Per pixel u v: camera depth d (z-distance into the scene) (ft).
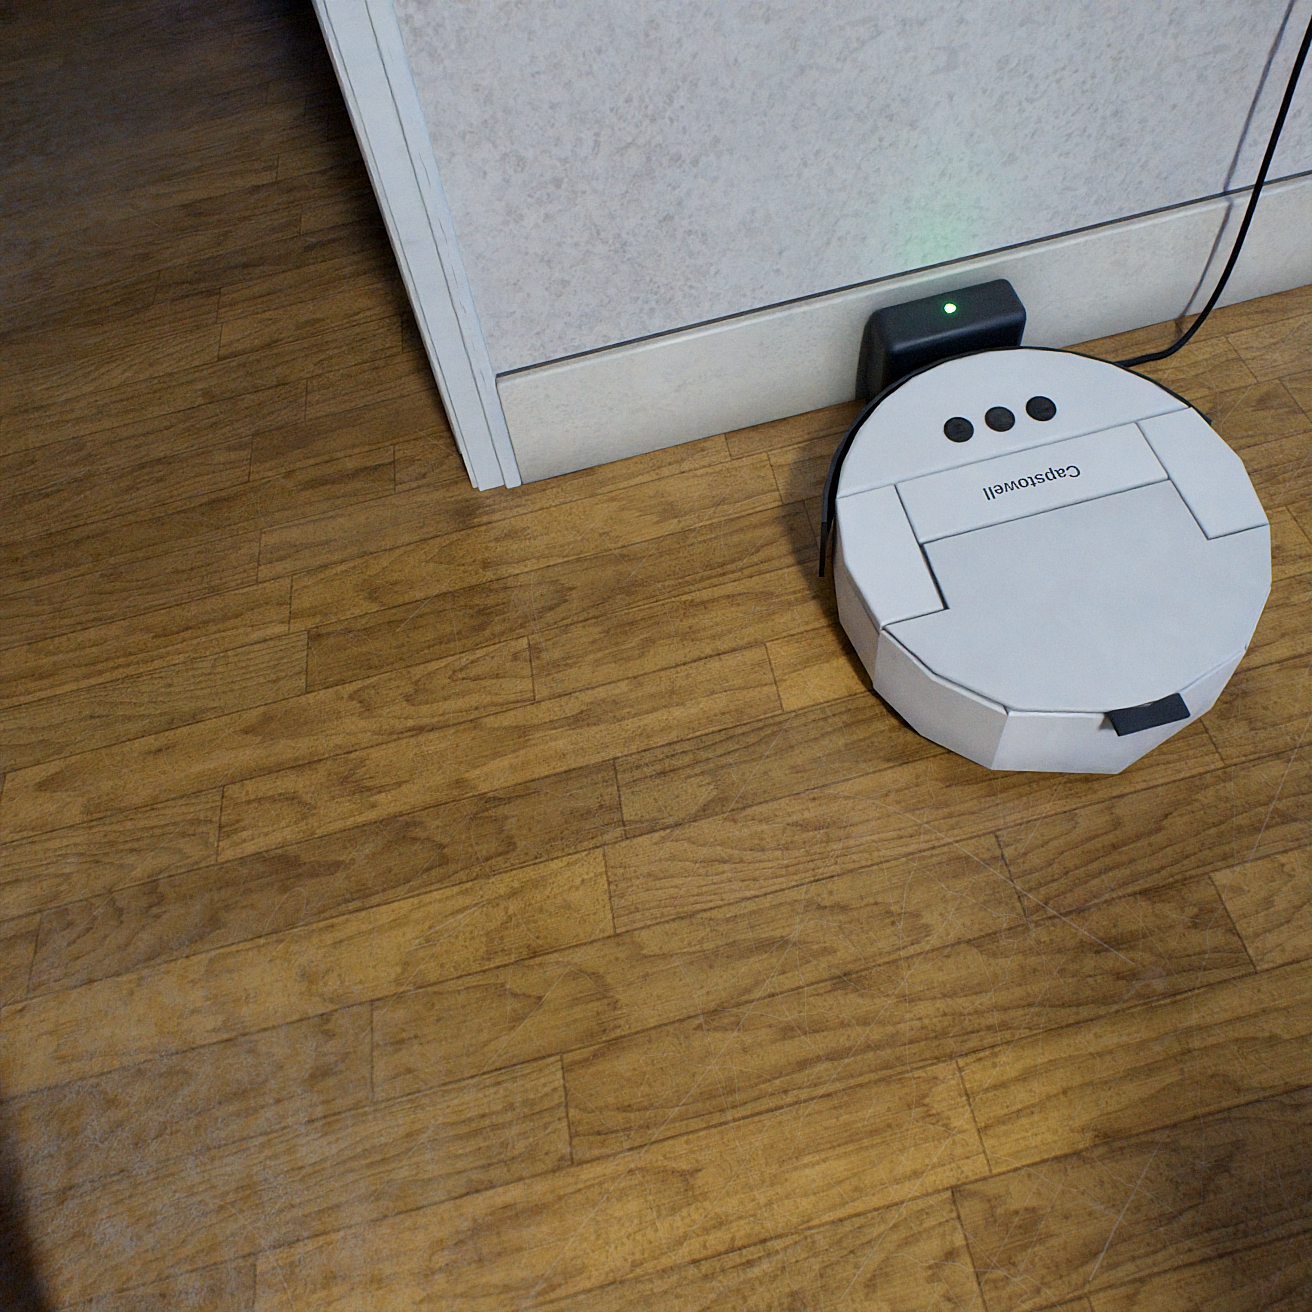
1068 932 2.008
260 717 2.518
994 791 2.189
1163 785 2.152
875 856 2.140
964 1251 1.735
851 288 2.616
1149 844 2.086
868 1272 1.734
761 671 2.423
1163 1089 1.836
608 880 2.179
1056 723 1.989
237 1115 1.997
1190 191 2.632
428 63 1.995
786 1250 1.766
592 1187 1.856
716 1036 1.977
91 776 2.479
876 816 2.189
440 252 2.261
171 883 2.294
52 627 2.764
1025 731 2.023
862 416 2.486
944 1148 1.825
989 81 2.282
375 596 2.690
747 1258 1.766
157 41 4.694
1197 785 2.143
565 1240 1.813
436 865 2.244
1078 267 2.690
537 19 1.979
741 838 2.197
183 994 2.147
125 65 4.596
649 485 2.794
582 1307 1.754
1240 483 2.208
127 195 3.968
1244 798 2.116
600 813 2.268
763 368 2.717
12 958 2.237
